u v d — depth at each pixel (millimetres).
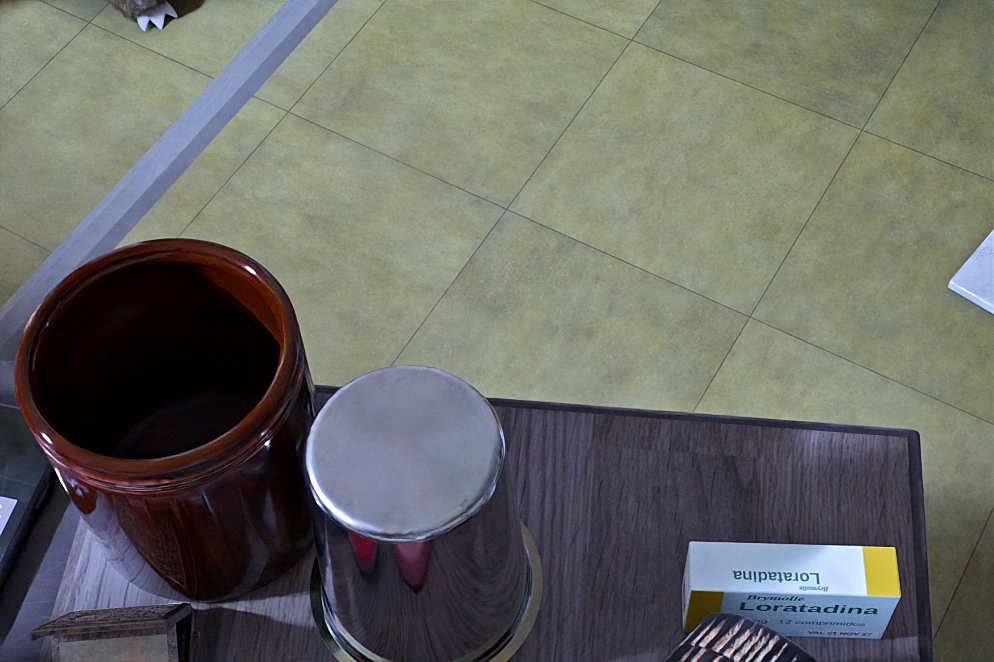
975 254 1597
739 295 1590
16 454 799
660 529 775
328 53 1806
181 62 1803
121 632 714
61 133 1744
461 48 1805
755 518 777
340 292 1606
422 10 1843
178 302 747
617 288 1600
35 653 747
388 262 1627
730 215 1651
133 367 774
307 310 1594
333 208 1671
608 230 1644
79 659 712
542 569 764
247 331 760
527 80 1773
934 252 1615
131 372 776
